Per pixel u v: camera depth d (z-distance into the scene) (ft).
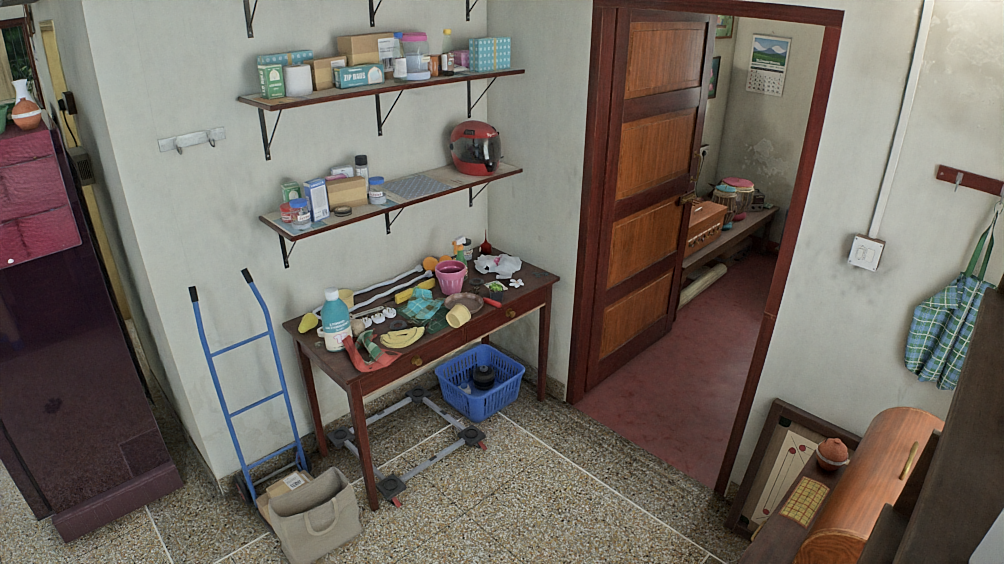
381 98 7.841
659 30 8.266
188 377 7.139
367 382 7.073
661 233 10.461
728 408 10.073
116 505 7.488
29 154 5.494
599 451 9.164
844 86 5.369
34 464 6.491
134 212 6.014
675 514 7.985
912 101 4.922
